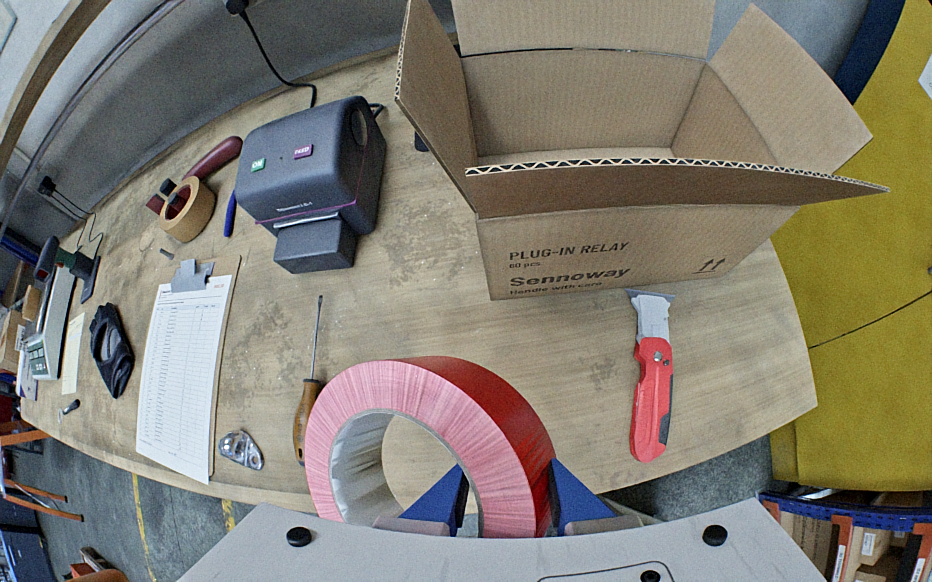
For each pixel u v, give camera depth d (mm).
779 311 284
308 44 526
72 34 154
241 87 573
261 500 309
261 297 401
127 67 383
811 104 134
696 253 254
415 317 357
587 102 324
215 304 407
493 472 104
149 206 476
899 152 213
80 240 645
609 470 272
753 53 175
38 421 443
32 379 471
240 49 484
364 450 161
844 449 466
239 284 415
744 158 233
